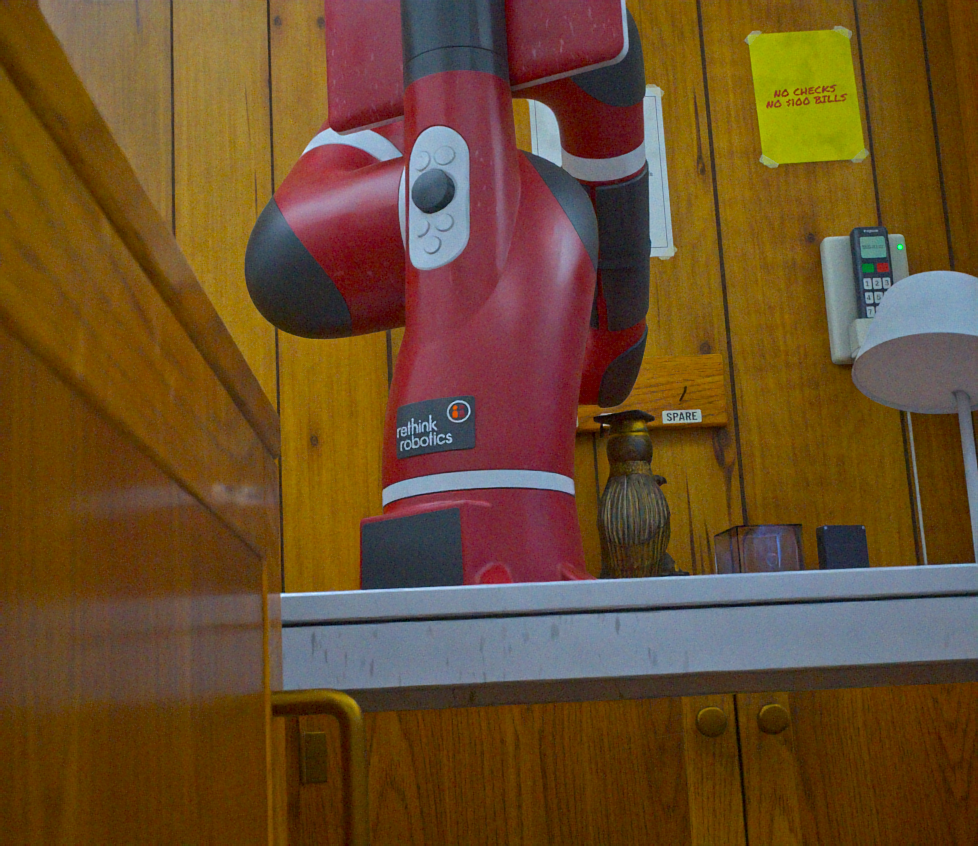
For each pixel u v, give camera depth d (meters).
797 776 1.577
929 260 2.036
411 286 1.076
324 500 1.943
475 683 0.825
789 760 1.576
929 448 1.981
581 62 1.116
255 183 2.031
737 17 2.103
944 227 2.046
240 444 0.632
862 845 1.565
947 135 2.075
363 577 1.035
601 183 1.567
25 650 0.317
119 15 2.077
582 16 1.118
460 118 1.091
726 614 0.842
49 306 0.342
